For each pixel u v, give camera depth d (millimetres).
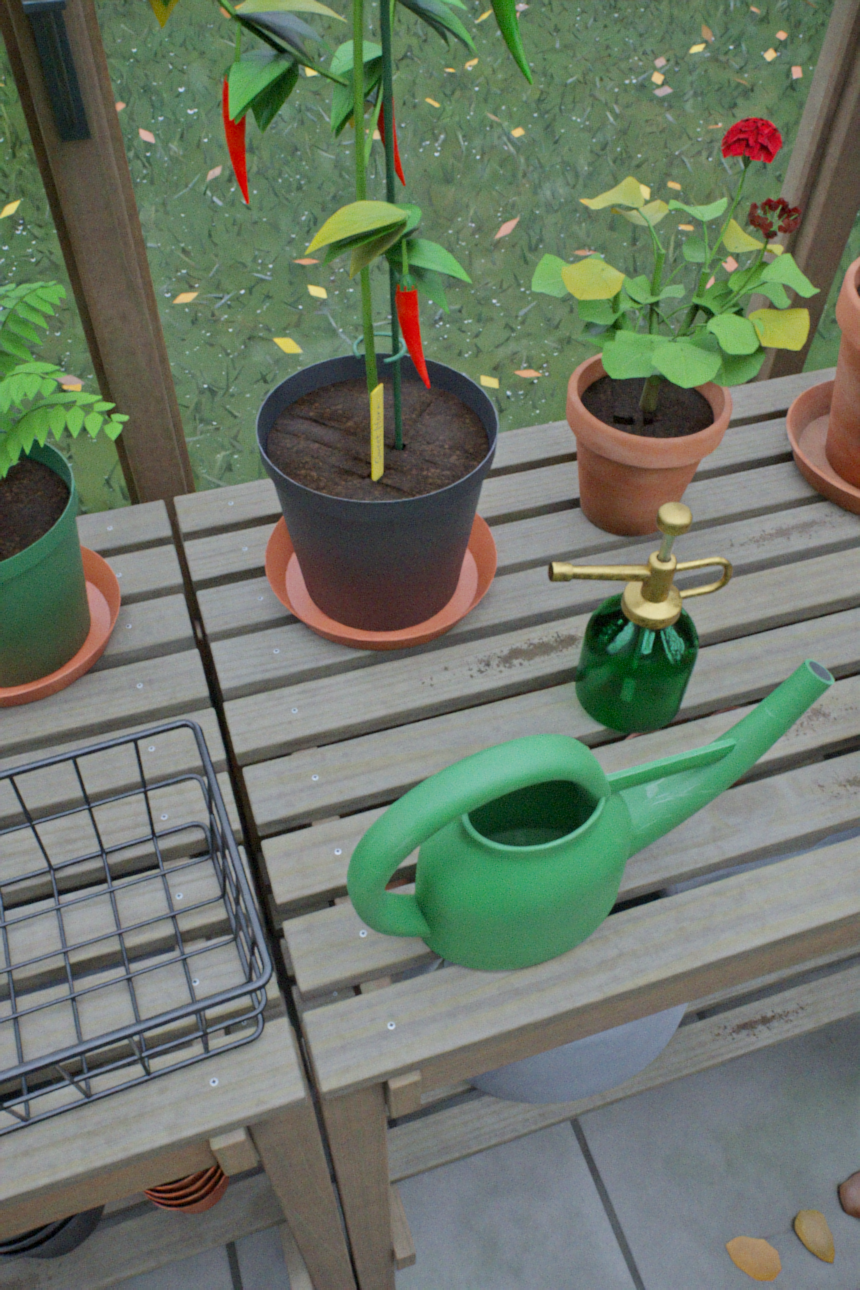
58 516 689
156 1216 990
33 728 722
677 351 685
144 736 600
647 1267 1203
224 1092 563
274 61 498
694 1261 1208
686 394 822
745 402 991
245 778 698
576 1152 1284
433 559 724
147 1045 590
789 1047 1375
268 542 809
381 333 667
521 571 851
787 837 675
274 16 492
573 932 597
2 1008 591
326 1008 595
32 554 649
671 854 665
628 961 617
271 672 759
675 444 757
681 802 608
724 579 667
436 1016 593
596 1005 608
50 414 589
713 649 782
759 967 672
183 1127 551
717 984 669
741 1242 1221
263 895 1372
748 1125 1309
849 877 656
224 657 768
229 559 837
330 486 686
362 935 624
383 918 560
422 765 707
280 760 708
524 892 548
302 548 735
